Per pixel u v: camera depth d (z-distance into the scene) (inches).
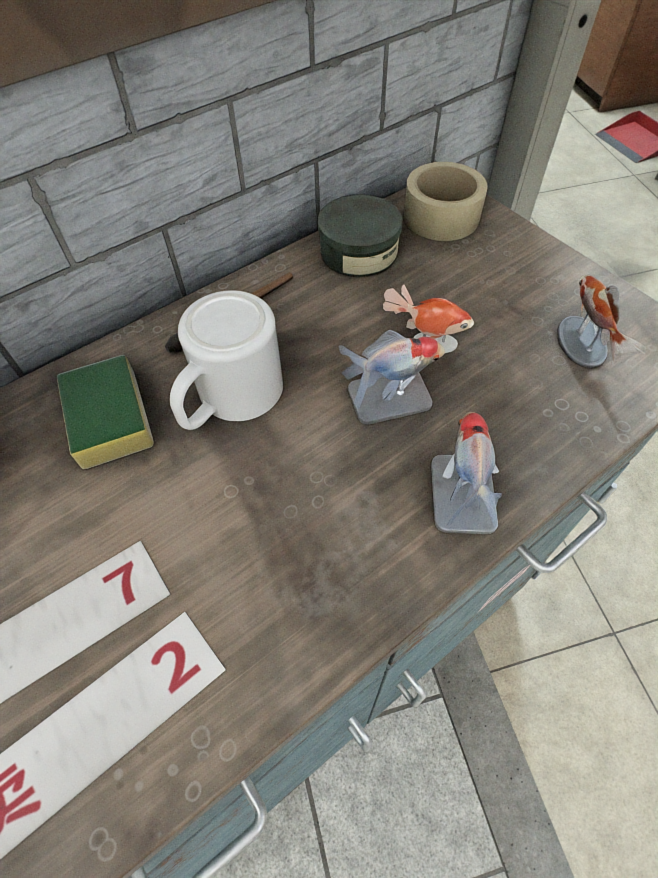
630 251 73.49
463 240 26.36
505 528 18.16
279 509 18.71
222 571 17.54
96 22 16.18
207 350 17.97
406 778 41.06
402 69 24.79
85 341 24.07
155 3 16.77
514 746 42.04
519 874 37.79
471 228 26.32
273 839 39.18
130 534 18.31
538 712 43.31
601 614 47.38
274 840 39.15
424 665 35.81
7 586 17.40
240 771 14.51
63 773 14.52
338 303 24.15
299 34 20.76
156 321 23.76
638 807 39.76
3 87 16.26
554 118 30.86
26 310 21.41
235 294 19.32
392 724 43.08
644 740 42.09
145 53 17.99
